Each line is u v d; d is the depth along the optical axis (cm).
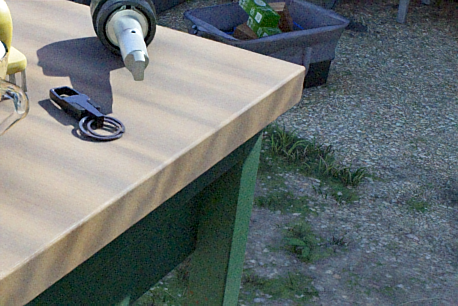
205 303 101.2
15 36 96.1
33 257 63.2
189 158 77.8
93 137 77.4
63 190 70.5
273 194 250.1
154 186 74.3
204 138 79.1
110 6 89.9
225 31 319.2
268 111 88.6
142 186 72.7
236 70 91.4
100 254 75.0
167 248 93.9
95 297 84.8
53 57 91.9
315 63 314.8
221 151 82.6
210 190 95.9
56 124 79.6
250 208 98.2
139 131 79.3
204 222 97.6
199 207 97.1
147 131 79.3
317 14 320.3
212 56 94.1
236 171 93.4
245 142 91.9
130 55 83.5
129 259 87.9
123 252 86.5
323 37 310.1
